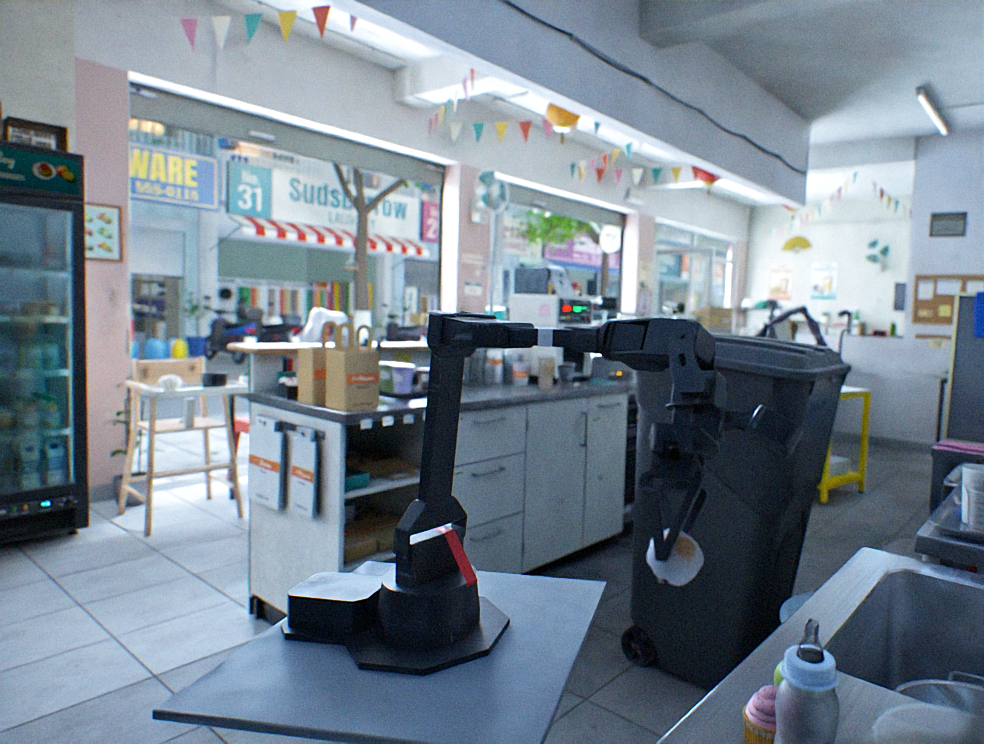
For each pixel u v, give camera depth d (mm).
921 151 6406
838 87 5184
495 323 752
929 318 6390
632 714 2013
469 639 846
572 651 845
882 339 6669
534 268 3342
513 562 2798
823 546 3613
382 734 664
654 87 4002
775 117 5508
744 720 696
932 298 6368
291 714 690
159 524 3501
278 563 2386
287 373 2465
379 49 4814
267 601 2444
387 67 5170
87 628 2383
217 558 3078
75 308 3185
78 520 3255
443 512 861
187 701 704
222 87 4224
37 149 3031
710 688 2140
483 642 840
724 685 806
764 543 2015
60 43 3557
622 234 8384
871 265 9634
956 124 5991
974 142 6133
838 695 795
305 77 4658
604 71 3593
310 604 851
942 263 6321
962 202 6205
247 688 733
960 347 2446
